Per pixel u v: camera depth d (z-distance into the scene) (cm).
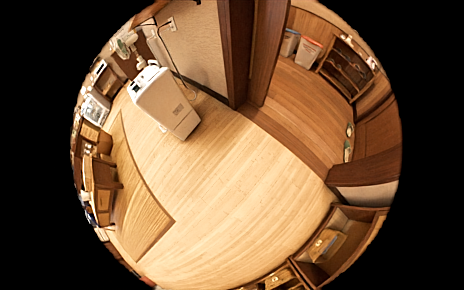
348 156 59.1
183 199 56.7
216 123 70.1
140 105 25.5
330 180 51.1
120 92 102.4
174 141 67.3
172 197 56.7
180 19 16.2
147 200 54.8
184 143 66.7
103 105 64.9
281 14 11.0
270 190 57.9
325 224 40.7
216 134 68.0
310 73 90.1
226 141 66.6
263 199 56.5
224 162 63.1
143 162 63.2
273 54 31.6
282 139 66.4
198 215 53.9
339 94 83.1
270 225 51.4
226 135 67.7
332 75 85.2
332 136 66.6
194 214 54.0
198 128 69.5
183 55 47.0
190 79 73.5
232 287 26.9
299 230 48.2
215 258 43.2
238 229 51.3
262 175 60.5
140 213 50.5
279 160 62.7
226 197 57.4
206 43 30.6
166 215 52.7
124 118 78.1
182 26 21.6
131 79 60.7
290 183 58.5
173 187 58.7
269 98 75.7
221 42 26.5
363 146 46.5
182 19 16.4
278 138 66.6
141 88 23.3
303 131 67.9
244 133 67.8
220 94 66.9
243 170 61.6
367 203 19.2
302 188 57.1
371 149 34.1
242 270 38.4
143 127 72.0
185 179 60.3
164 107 36.9
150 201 54.9
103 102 64.7
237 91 56.0
